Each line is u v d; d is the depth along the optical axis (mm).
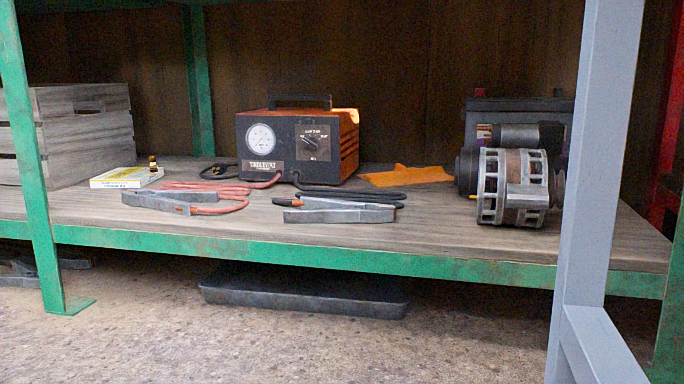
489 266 752
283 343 890
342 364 825
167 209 949
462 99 1356
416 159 1431
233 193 1067
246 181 1210
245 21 1455
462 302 1038
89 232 934
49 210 975
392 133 1429
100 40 1594
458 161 1005
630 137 1273
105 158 1287
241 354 857
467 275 765
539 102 1052
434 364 822
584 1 1221
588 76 497
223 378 791
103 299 1069
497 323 951
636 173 1291
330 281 1145
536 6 1251
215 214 936
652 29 1200
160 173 1263
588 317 531
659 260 691
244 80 1503
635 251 725
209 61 1517
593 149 513
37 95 1069
